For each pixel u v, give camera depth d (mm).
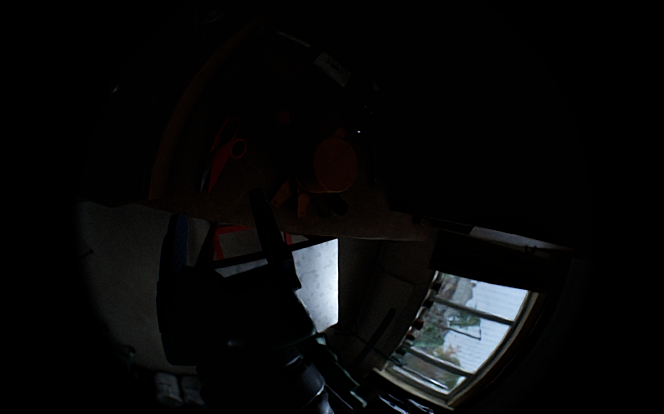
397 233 535
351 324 1828
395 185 472
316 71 228
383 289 1627
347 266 1510
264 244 72
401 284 1475
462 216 296
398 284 1498
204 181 154
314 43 199
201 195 157
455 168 322
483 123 240
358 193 362
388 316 1191
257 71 159
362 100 291
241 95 159
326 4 83
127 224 237
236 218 199
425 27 90
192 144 132
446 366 759
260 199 94
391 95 355
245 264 312
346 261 1486
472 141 277
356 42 188
